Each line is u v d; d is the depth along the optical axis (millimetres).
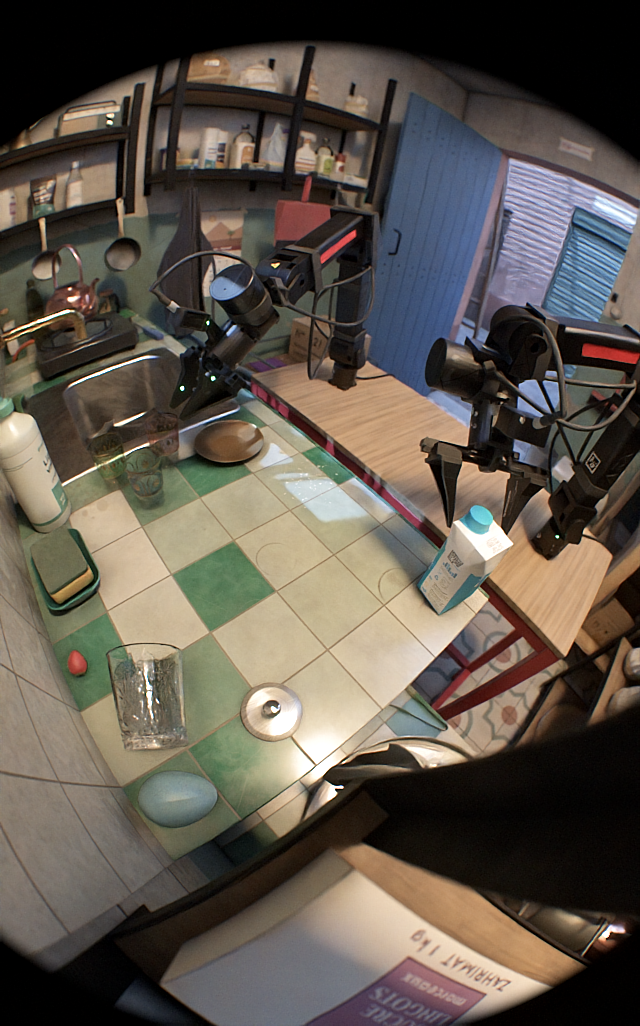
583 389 1655
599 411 1590
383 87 681
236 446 628
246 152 782
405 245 1393
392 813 158
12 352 854
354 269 568
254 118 700
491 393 351
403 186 1078
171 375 824
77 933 73
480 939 102
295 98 551
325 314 1858
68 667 358
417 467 694
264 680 393
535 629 509
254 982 61
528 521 650
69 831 143
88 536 475
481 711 1219
